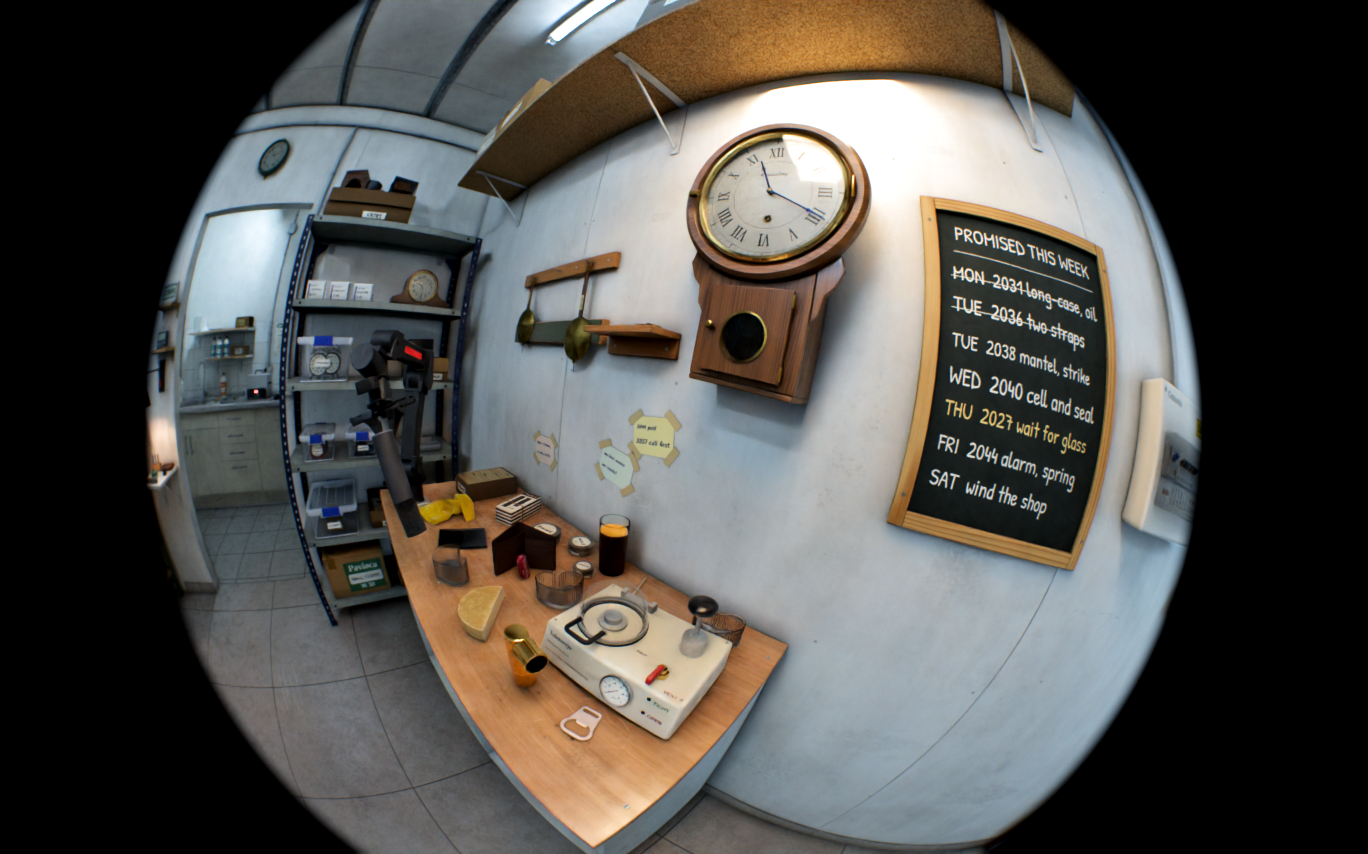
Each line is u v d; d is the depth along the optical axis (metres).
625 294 0.771
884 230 0.412
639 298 0.743
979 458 0.345
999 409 0.322
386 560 1.352
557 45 0.659
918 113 0.301
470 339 1.476
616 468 0.808
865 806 0.349
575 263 0.867
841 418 0.492
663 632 0.464
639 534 0.774
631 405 0.770
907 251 0.394
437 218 1.283
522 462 1.120
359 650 0.800
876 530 0.456
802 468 0.535
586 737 0.299
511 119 0.714
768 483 0.574
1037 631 0.233
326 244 0.805
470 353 1.470
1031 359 0.278
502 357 1.208
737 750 0.610
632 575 0.732
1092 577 0.166
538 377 1.026
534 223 1.073
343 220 0.674
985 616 0.316
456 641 0.403
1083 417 0.213
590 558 0.773
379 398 0.515
